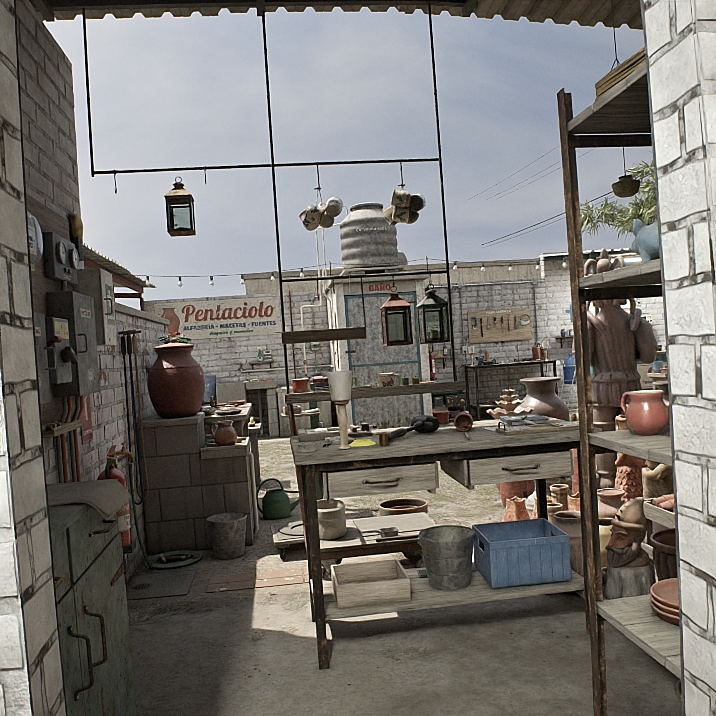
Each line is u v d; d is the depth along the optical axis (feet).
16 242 3.137
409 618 10.078
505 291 36.872
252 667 8.798
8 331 2.973
